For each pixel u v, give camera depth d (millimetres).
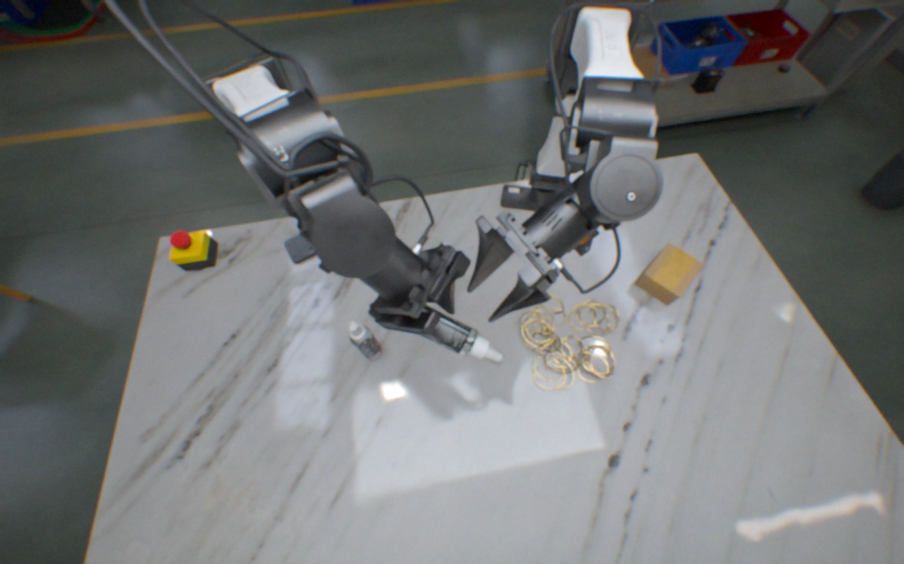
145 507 606
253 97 327
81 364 1505
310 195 231
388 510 601
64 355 1523
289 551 576
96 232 1820
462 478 623
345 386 697
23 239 1803
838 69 2146
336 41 2594
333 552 575
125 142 2123
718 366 710
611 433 654
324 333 747
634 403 678
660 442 647
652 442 647
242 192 1937
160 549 579
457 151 2069
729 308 767
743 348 726
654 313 763
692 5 2788
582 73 429
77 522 1246
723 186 1933
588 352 722
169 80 2395
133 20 2743
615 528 588
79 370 1493
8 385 1466
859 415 666
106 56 2527
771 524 589
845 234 1783
